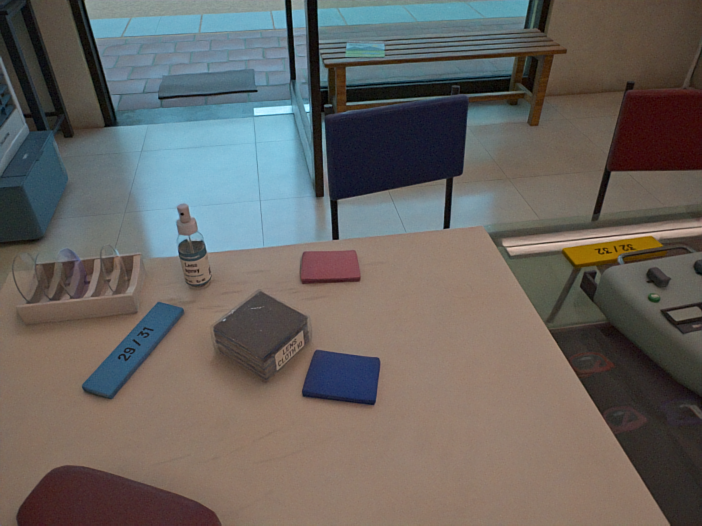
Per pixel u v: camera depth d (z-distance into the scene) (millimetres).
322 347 630
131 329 653
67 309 654
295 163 2848
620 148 1479
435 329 651
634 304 603
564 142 3024
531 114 3153
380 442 533
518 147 2979
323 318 666
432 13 5064
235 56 4153
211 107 3411
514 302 687
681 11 3326
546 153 2924
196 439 536
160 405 568
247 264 748
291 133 3123
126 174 2765
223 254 766
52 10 2789
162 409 564
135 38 4509
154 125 3211
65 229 2393
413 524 471
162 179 2725
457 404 567
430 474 507
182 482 501
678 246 676
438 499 488
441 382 590
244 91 3602
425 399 572
